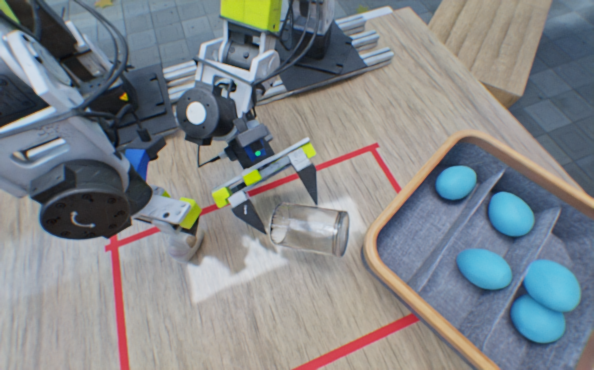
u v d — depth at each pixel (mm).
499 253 443
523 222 410
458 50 1183
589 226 402
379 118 574
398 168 521
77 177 198
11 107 187
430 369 380
